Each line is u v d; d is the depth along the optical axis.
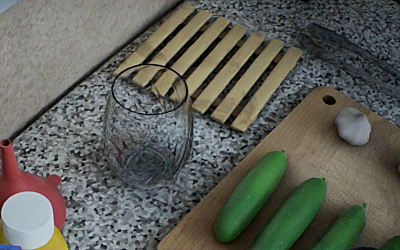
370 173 0.749
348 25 0.925
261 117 0.817
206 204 0.724
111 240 0.719
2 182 0.684
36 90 0.805
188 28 0.893
